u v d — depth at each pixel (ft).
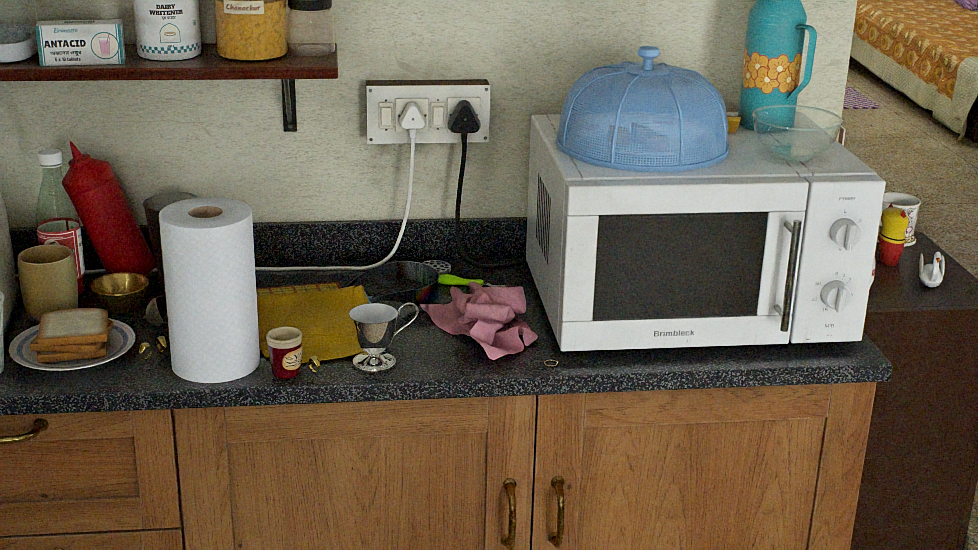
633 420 6.212
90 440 5.921
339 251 7.142
